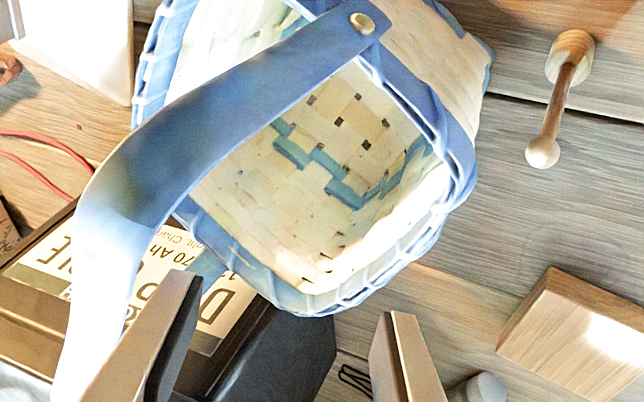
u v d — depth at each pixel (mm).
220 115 136
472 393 451
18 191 645
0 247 669
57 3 372
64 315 400
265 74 156
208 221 336
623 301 355
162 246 451
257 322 382
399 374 92
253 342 370
